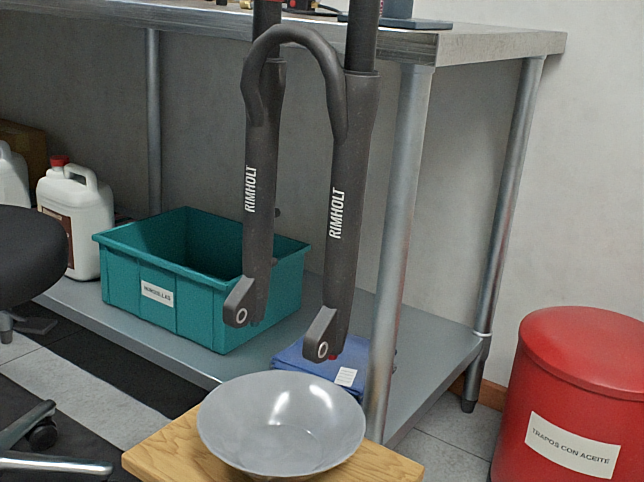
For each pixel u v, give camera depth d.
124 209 2.105
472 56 0.877
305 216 1.774
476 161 1.452
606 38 1.238
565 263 1.399
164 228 1.609
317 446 0.938
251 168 0.799
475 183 1.467
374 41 0.681
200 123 1.906
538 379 1.118
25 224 1.018
